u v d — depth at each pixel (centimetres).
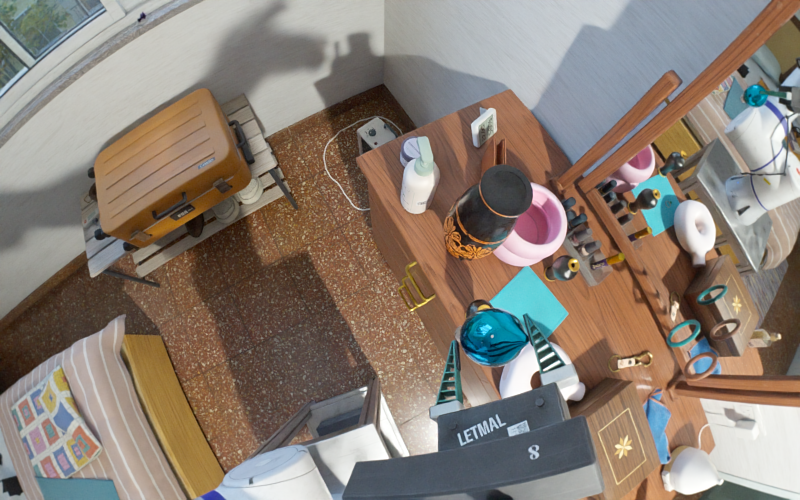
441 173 72.3
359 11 115.9
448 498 11.2
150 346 117.8
